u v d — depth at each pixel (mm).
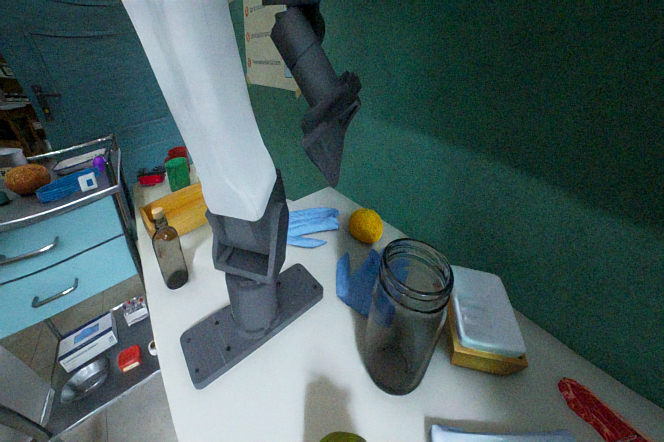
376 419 232
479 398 244
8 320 483
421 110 393
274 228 251
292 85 650
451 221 403
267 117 805
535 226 298
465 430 220
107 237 610
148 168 1748
